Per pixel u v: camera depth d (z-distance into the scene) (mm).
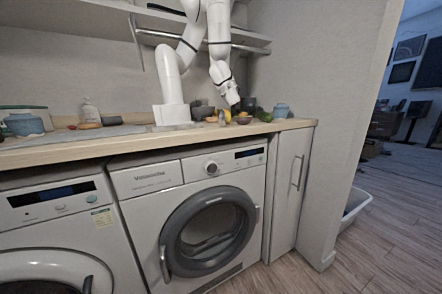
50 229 355
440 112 2726
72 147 296
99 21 573
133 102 838
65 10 505
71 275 364
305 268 811
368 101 518
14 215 316
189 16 457
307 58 649
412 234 988
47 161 284
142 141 350
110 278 448
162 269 433
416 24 2812
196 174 492
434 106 2776
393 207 1246
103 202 388
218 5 403
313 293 702
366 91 492
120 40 731
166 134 403
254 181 637
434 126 2597
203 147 495
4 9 488
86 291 361
